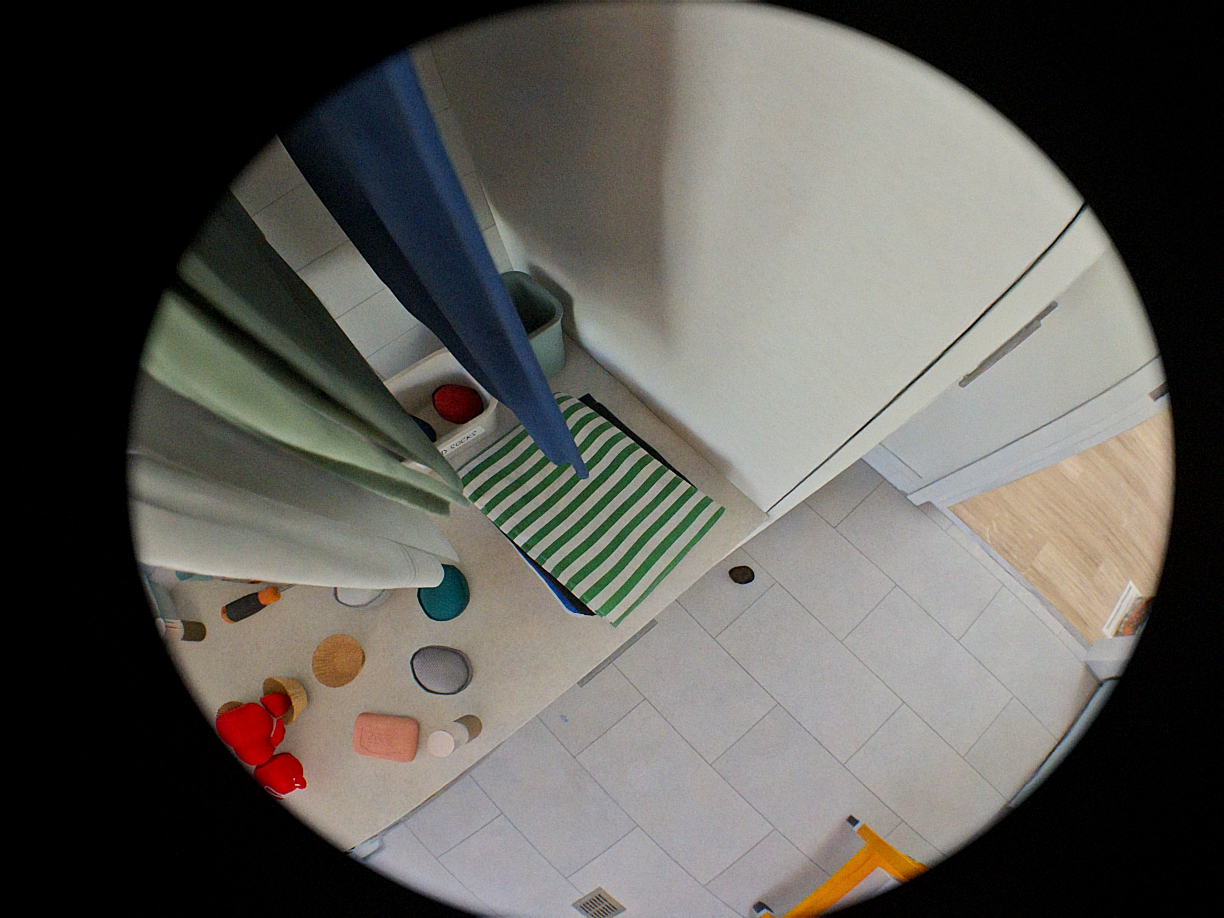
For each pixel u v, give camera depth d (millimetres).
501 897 1161
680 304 439
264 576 185
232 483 190
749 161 255
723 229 318
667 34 218
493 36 317
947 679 1399
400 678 596
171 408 178
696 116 256
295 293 347
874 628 1467
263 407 121
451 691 554
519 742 1350
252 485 206
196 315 134
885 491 1641
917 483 1546
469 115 463
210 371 101
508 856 1218
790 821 1255
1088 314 740
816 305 304
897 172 195
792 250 284
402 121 127
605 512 613
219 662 594
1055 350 850
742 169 264
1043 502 1616
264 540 189
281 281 330
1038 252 171
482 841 1234
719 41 202
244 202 396
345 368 332
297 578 208
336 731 567
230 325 169
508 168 495
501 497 619
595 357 772
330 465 178
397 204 164
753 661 1436
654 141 299
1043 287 181
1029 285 186
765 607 1498
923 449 1403
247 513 188
